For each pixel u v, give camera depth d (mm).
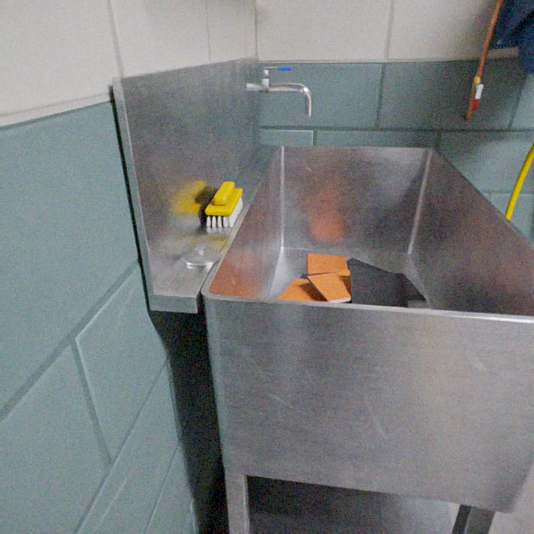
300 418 723
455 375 626
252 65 1323
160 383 736
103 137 494
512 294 817
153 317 682
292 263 1627
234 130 1118
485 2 1330
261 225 1183
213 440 1183
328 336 625
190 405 931
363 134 1559
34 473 409
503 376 614
